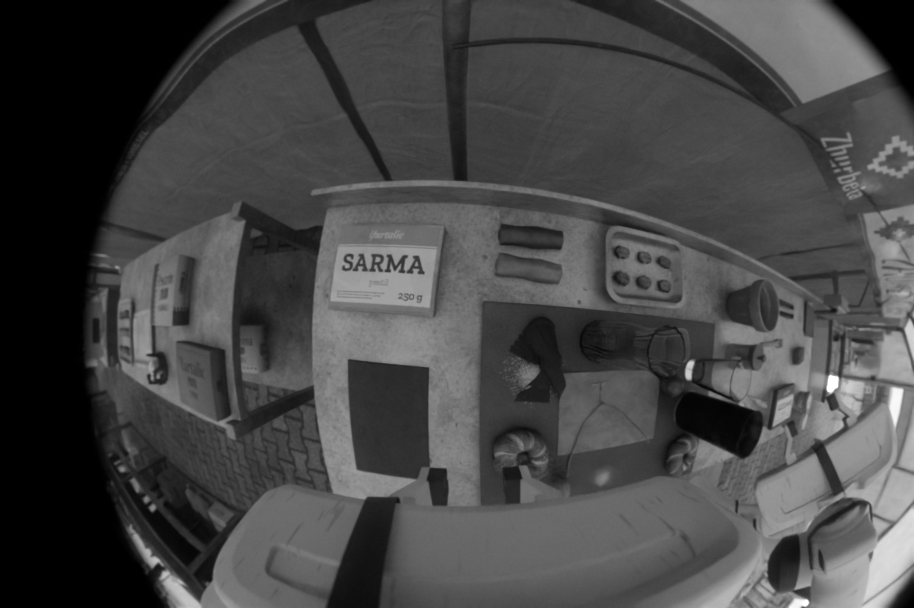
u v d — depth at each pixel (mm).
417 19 166
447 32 177
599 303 513
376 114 414
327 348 404
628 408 514
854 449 101
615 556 63
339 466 416
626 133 510
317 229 1060
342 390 415
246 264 566
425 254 396
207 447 819
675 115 384
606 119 465
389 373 434
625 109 422
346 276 368
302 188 636
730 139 384
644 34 193
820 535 94
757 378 663
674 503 84
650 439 536
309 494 69
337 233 393
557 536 73
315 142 414
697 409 479
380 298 385
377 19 142
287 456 1064
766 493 175
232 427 264
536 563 61
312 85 223
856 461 94
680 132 426
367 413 427
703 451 617
